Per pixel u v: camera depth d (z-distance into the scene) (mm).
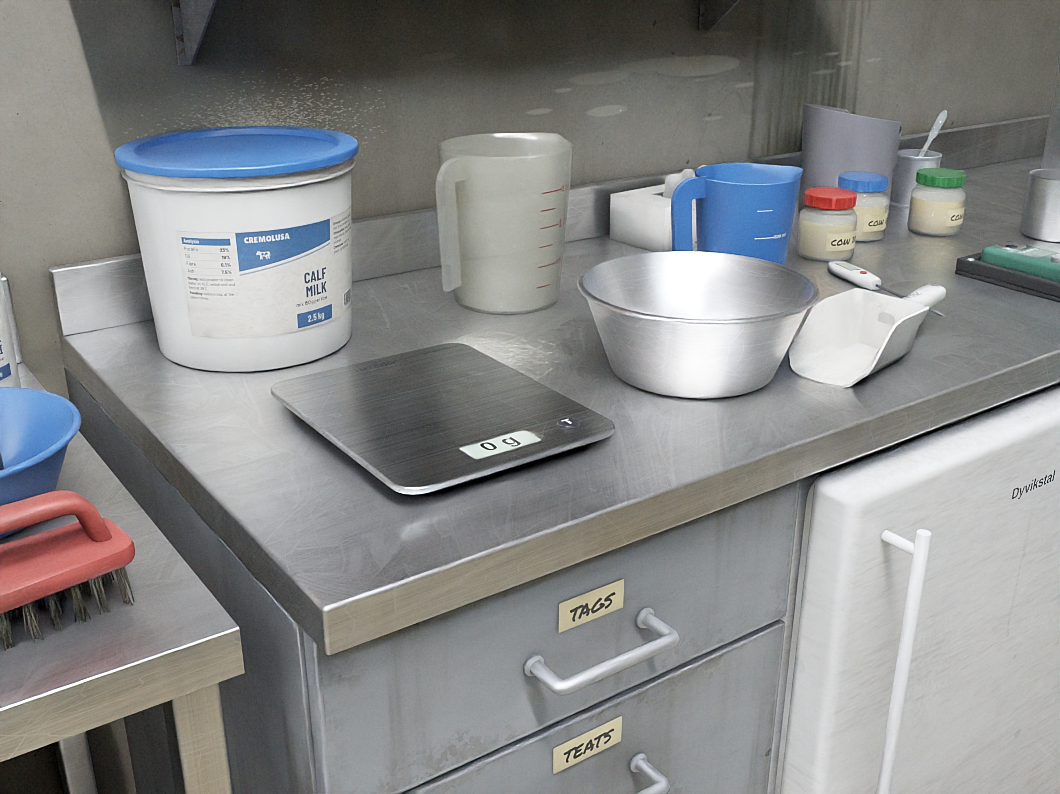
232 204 990
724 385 989
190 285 1026
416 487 807
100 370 1066
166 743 1176
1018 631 1205
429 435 888
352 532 783
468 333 1162
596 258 1422
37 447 895
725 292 1123
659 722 973
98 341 1140
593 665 899
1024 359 1095
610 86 1470
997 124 1957
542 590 839
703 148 1599
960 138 1908
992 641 1177
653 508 842
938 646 1112
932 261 1412
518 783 892
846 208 1385
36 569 696
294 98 1230
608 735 936
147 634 705
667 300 1132
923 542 951
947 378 1049
